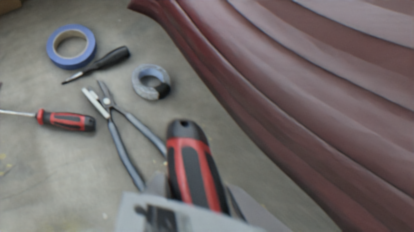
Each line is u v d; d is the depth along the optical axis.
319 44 0.339
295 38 0.346
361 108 0.301
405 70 0.318
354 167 0.302
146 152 0.462
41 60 0.645
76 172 0.482
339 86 0.311
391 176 0.292
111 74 0.561
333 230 0.383
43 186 0.489
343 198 0.332
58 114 0.524
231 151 0.429
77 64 0.581
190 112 0.473
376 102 0.301
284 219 0.390
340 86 0.311
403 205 0.294
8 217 0.482
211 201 0.199
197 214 0.163
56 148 0.517
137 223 0.159
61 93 0.577
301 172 0.351
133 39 0.589
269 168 0.412
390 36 0.337
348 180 0.312
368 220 0.325
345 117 0.302
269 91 0.333
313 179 0.345
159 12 0.510
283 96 0.325
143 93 0.499
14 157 0.537
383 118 0.296
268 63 0.338
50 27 0.694
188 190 0.205
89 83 0.567
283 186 0.402
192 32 0.415
